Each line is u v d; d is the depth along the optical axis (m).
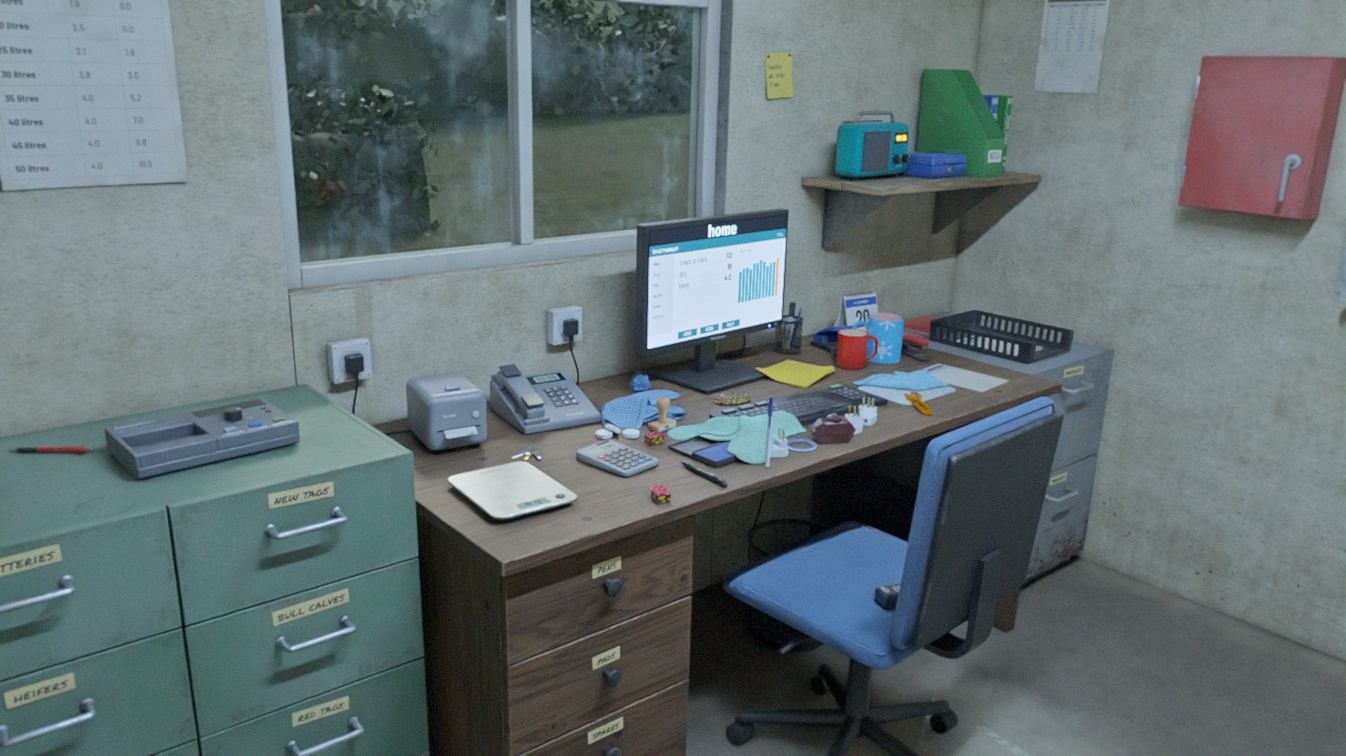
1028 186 3.262
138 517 1.491
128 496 1.560
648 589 1.910
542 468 2.026
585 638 1.836
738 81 2.696
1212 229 2.847
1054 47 3.114
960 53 3.268
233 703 1.656
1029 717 2.497
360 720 1.820
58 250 1.782
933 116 3.131
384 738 1.862
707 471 2.030
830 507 2.980
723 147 2.739
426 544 1.910
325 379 2.156
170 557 1.535
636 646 1.925
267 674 1.683
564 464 2.049
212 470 1.667
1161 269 2.977
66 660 1.473
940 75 3.087
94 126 1.770
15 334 1.770
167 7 1.800
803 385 2.584
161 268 1.898
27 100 1.698
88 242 1.809
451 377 2.161
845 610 2.058
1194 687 2.634
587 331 2.572
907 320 3.355
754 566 2.244
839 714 2.302
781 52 2.768
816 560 2.265
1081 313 3.194
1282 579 2.856
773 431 2.232
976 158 3.039
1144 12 2.892
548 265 2.451
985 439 1.857
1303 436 2.753
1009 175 3.133
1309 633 2.823
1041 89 3.168
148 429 1.713
